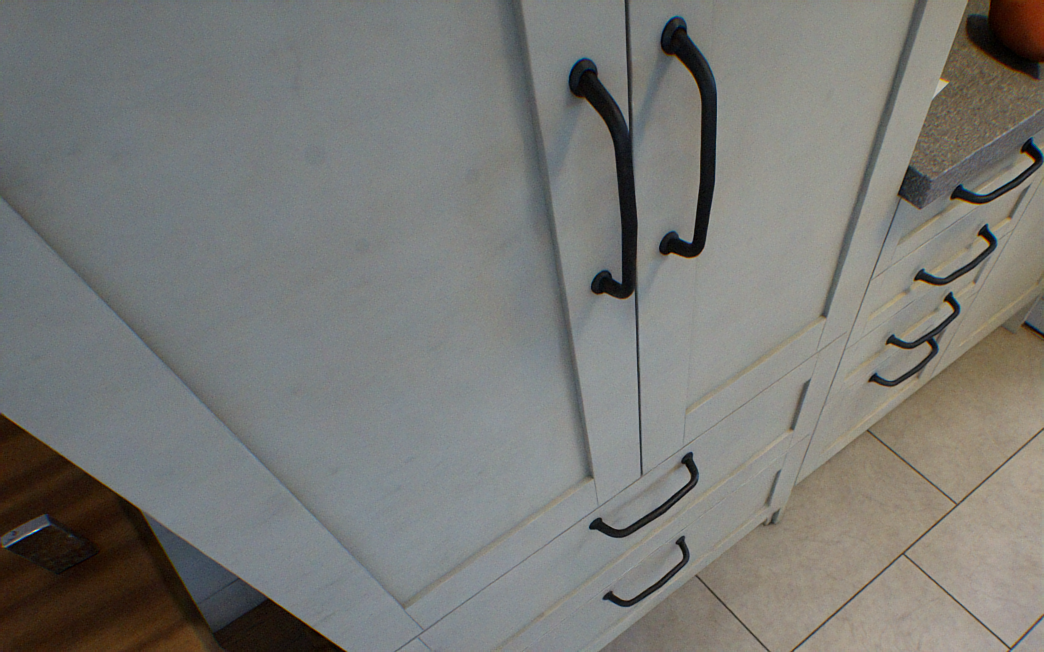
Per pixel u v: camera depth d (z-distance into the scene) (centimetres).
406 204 39.8
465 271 46.2
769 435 111.0
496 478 66.7
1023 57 83.9
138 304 34.1
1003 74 84.2
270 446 45.8
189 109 29.9
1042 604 148.8
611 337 61.3
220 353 38.8
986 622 146.8
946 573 152.1
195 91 29.6
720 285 68.8
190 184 31.9
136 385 36.1
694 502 108.7
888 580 151.2
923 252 99.0
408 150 37.6
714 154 46.5
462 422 57.2
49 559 56.4
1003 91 82.5
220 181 32.6
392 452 54.1
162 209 31.9
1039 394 175.4
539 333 55.7
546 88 39.6
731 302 72.6
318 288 39.9
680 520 109.2
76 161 28.6
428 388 51.7
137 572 58.2
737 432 100.6
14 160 27.3
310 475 50.0
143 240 32.3
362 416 49.3
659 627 145.9
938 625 146.4
